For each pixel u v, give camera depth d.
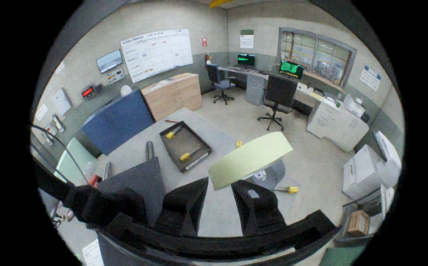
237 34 2.117
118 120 1.293
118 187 0.254
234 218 0.237
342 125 1.051
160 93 1.558
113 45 0.813
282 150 0.082
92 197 0.103
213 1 1.110
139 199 0.231
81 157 0.850
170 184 0.320
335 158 1.114
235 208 0.259
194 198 0.072
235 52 2.567
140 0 0.533
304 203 0.807
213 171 0.103
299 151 1.362
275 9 1.033
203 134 0.493
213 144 0.446
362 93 0.652
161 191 0.267
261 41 1.849
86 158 0.979
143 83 1.665
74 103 0.668
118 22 0.596
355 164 0.625
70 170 0.507
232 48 2.538
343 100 1.116
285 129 1.747
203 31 1.828
